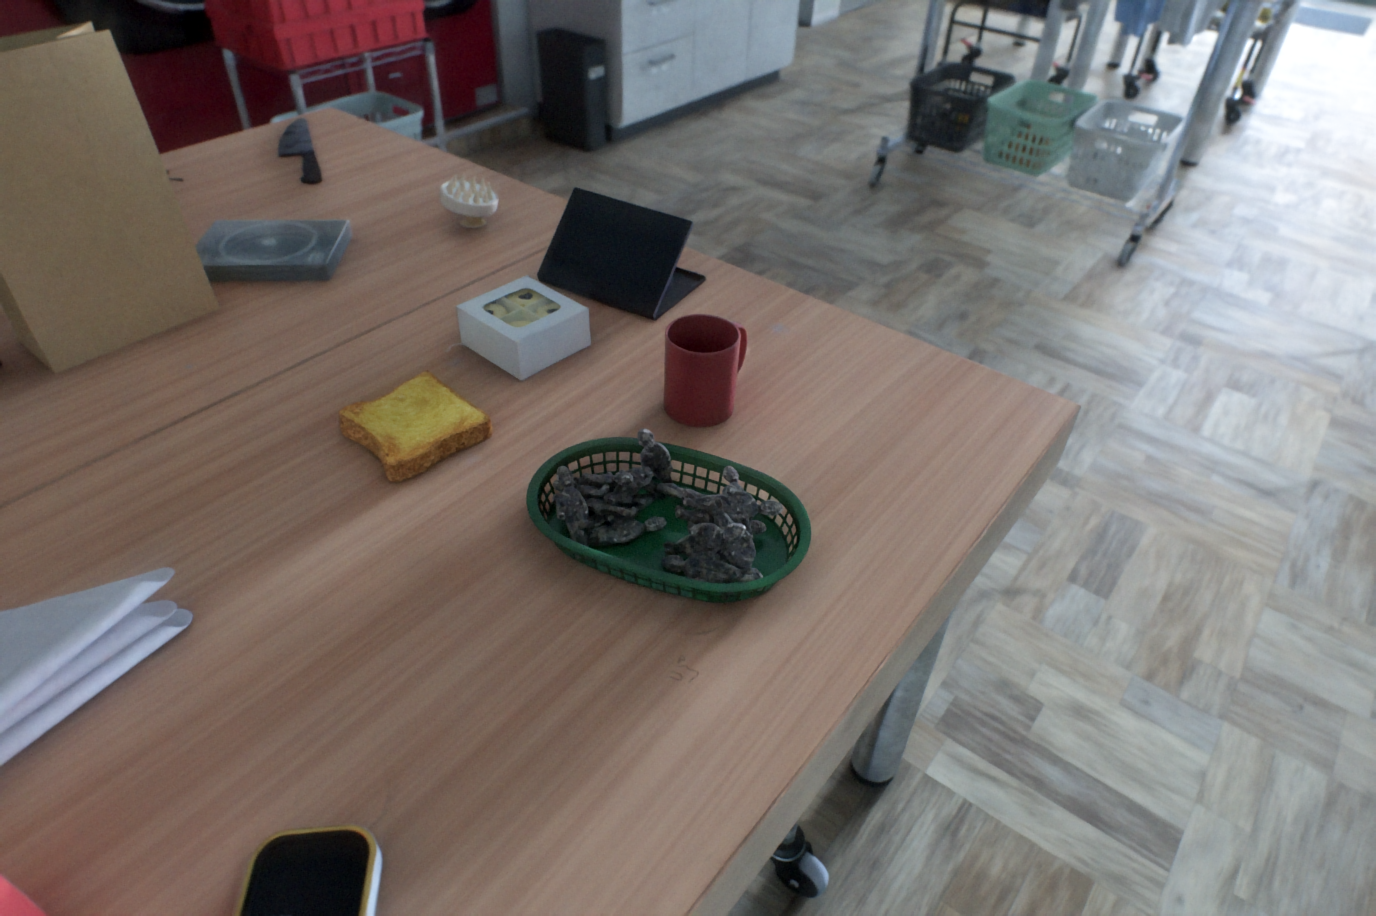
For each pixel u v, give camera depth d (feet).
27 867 1.874
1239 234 10.780
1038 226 10.690
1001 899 4.425
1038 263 9.920
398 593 2.515
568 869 1.927
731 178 11.436
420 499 2.820
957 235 10.394
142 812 1.982
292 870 1.843
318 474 2.892
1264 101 15.139
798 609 2.530
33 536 2.624
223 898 1.846
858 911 4.355
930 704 5.315
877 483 2.971
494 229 4.331
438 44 11.004
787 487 2.764
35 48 2.851
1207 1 9.148
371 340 3.522
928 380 3.461
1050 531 6.531
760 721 2.238
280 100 9.721
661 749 2.165
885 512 2.861
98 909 1.815
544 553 2.660
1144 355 8.498
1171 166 9.833
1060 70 14.712
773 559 2.676
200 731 2.148
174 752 2.101
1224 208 11.388
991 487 2.979
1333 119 14.551
